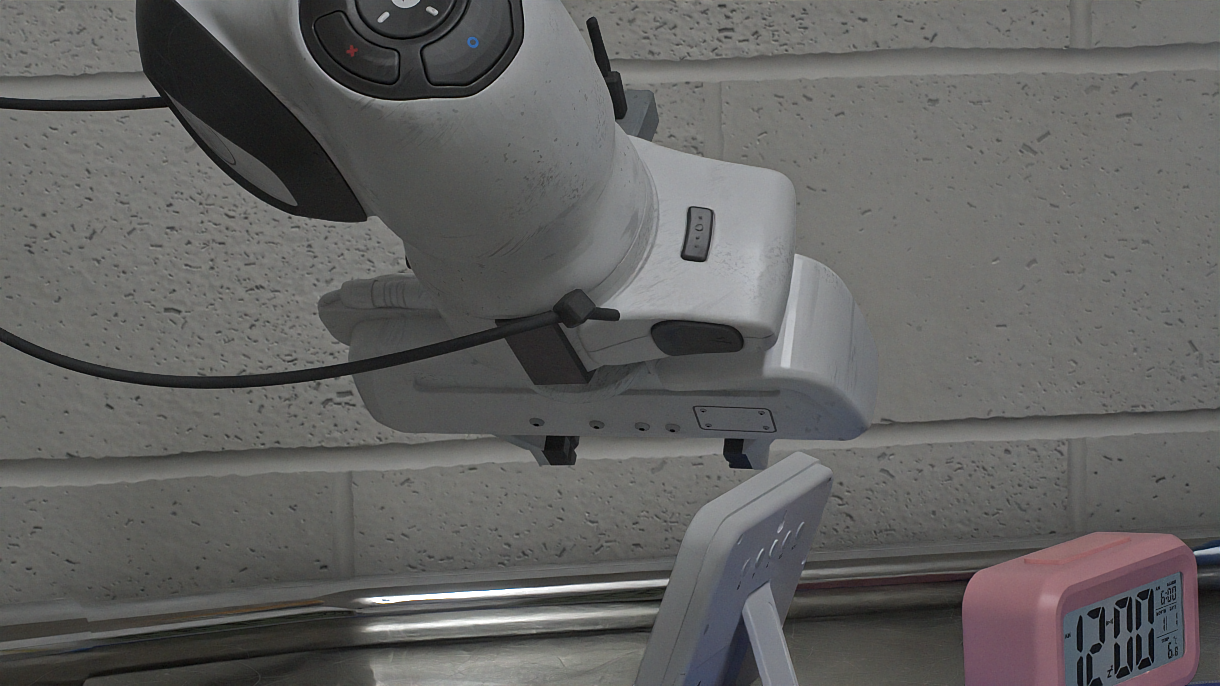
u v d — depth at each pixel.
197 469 1.408
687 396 1.001
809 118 1.425
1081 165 1.448
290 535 1.419
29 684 1.256
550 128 0.837
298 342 1.406
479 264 0.881
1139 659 1.224
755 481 1.203
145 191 1.384
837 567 1.407
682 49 1.411
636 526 1.443
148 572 1.412
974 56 1.432
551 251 0.883
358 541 1.424
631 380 0.983
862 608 1.413
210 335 1.399
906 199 1.438
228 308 1.398
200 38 0.878
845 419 0.992
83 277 1.386
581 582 1.387
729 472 1.446
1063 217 1.450
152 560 1.411
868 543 1.461
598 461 1.435
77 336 1.390
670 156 0.941
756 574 1.199
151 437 1.402
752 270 0.921
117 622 1.287
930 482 1.461
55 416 1.394
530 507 1.434
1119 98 1.445
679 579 1.141
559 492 1.435
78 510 1.403
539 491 1.434
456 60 0.810
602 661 1.347
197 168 1.386
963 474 1.463
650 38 1.408
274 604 1.343
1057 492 1.472
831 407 0.982
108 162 1.380
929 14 1.425
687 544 1.137
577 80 0.844
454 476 1.426
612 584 1.389
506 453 1.428
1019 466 1.467
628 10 1.404
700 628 1.144
